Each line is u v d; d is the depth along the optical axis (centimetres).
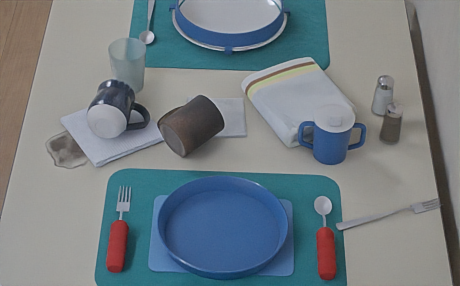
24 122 206.0
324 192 193.8
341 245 184.5
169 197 187.4
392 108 198.7
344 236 186.3
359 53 224.1
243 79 216.9
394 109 198.5
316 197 192.8
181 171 196.9
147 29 226.5
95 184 194.2
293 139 200.1
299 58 216.1
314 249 183.7
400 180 196.8
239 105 210.4
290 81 210.7
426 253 183.8
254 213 188.4
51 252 182.1
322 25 230.6
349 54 223.8
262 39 221.4
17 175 195.4
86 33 227.0
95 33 227.0
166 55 221.7
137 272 179.1
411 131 206.7
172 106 210.4
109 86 201.4
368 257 182.9
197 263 179.7
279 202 187.0
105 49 223.1
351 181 196.3
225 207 189.3
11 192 192.2
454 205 194.7
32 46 343.1
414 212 190.9
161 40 225.4
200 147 202.0
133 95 203.5
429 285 178.6
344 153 198.5
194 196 191.1
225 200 190.5
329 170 198.3
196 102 198.0
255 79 210.9
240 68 219.2
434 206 192.1
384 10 235.6
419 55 235.6
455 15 199.1
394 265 181.7
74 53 221.9
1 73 332.9
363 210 191.0
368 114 210.0
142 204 190.6
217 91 214.0
